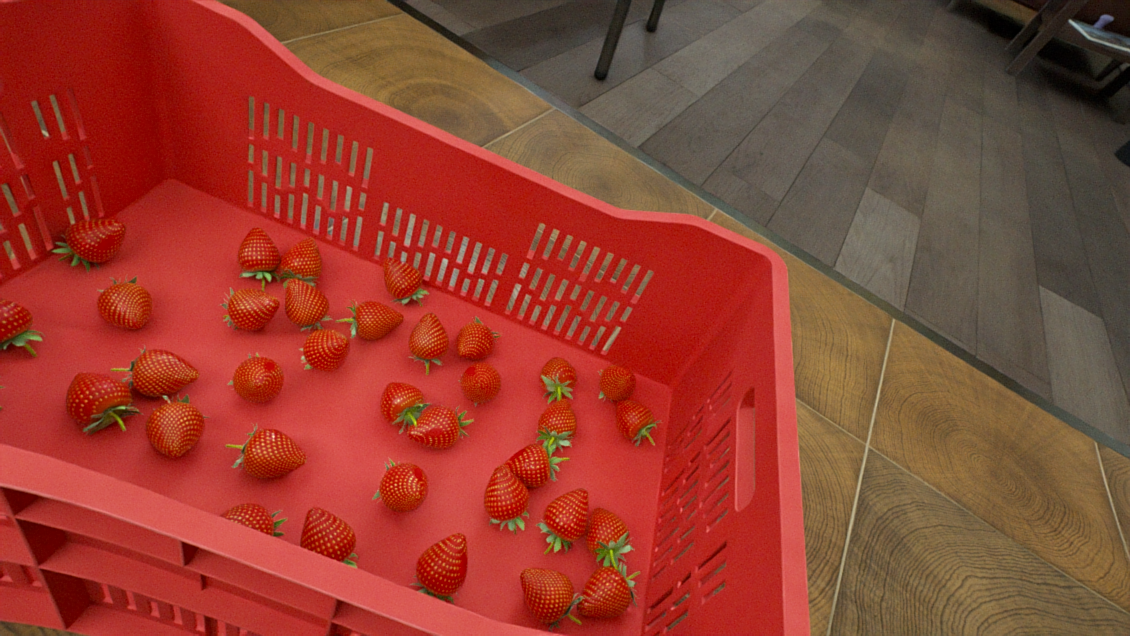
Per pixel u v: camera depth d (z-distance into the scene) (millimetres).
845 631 593
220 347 554
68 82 508
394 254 667
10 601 401
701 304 626
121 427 463
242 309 543
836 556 648
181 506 297
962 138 1778
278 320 593
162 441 456
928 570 677
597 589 491
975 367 983
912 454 796
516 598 496
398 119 569
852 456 756
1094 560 777
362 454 532
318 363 542
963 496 775
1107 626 713
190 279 591
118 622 405
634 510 586
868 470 749
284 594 314
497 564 509
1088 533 807
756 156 1236
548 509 525
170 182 662
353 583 299
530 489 563
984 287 1187
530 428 607
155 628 408
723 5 1863
